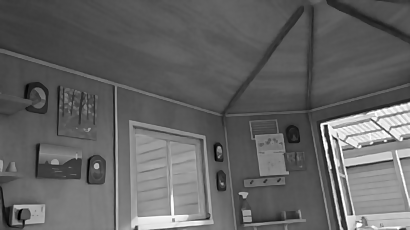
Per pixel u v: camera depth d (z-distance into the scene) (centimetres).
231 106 315.8
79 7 181.7
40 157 189.2
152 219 242.3
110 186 219.3
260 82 297.7
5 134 180.3
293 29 251.7
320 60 280.4
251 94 310.5
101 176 214.2
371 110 308.3
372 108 307.8
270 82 299.3
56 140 199.7
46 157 191.6
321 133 330.8
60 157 197.5
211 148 306.3
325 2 232.9
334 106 327.7
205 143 301.5
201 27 221.7
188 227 262.3
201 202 285.0
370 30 249.6
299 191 319.4
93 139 217.3
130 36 209.4
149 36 214.2
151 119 259.3
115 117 233.4
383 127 541.8
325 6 235.6
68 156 201.1
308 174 324.7
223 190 303.3
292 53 272.4
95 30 197.5
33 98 193.8
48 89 203.5
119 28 201.6
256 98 316.4
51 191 190.9
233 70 274.0
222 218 295.1
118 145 231.1
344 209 316.0
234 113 332.6
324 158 325.3
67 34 194.0
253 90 305.9
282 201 315.2
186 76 261.1
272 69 285.4
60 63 210.8
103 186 215.5
